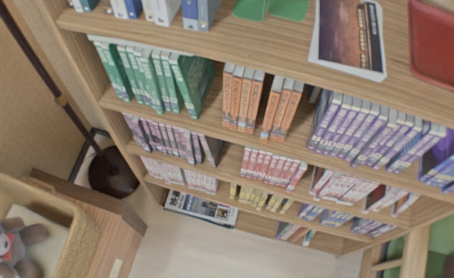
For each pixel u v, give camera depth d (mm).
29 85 1068
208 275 1376
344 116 506
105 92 702
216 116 674
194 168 886
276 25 459
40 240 873
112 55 556
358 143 561
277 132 619
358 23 460
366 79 422
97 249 1018
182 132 742
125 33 460
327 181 743
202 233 1450
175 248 1424
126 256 1253
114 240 1081
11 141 1046
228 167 886
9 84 966
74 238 817
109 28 463
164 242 1435
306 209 971
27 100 1079
